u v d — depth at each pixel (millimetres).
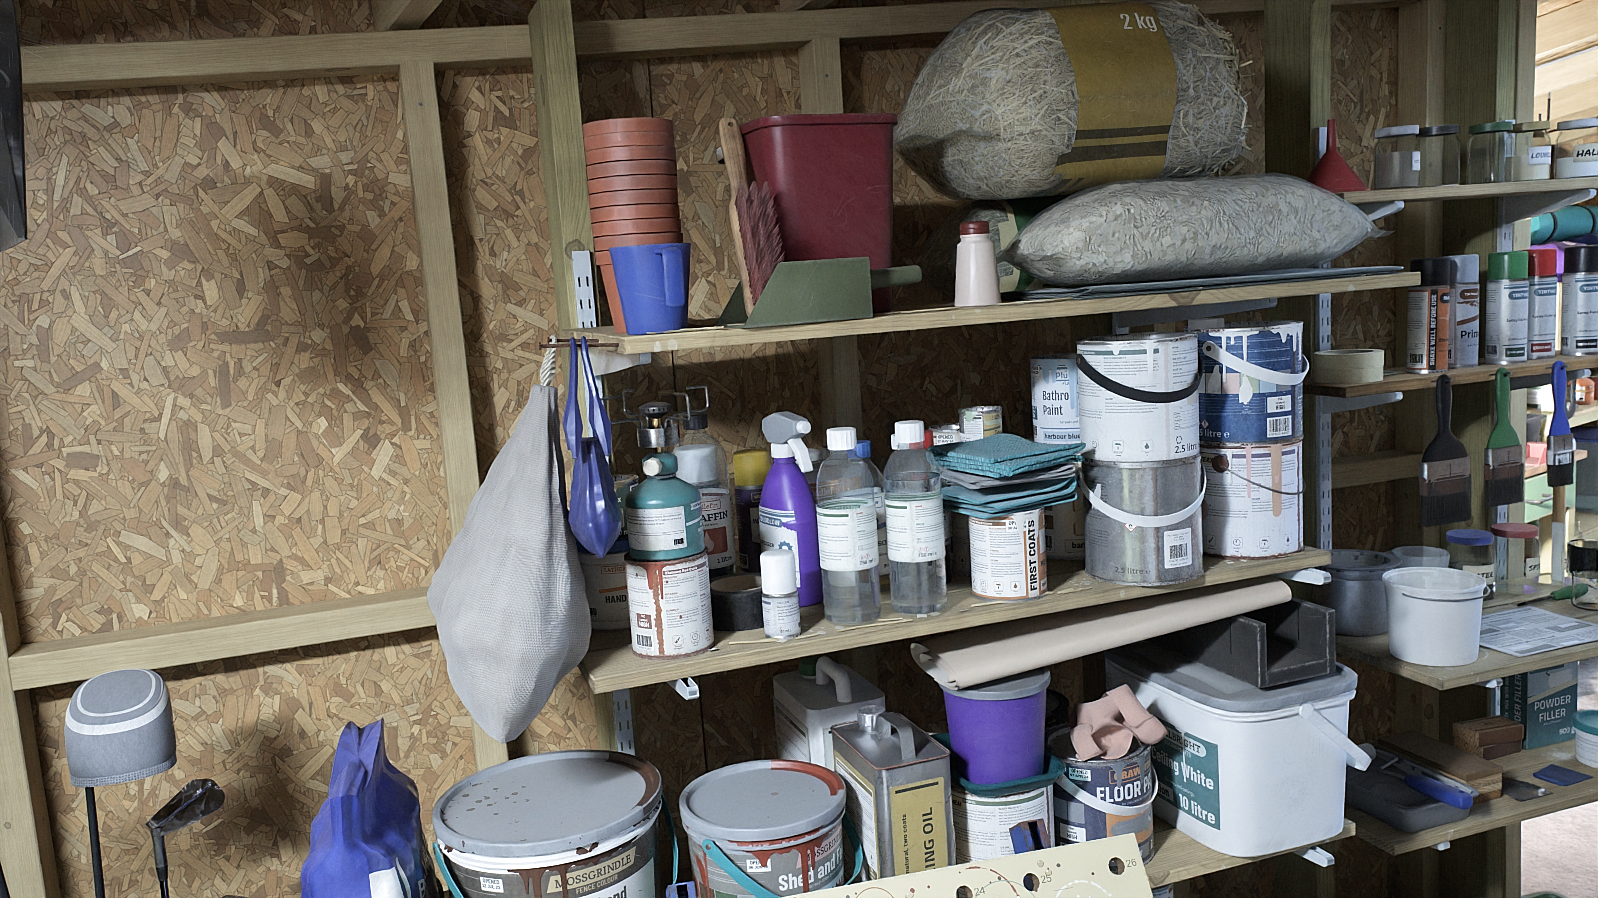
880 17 2032
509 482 1458
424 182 1818
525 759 1668
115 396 1779
